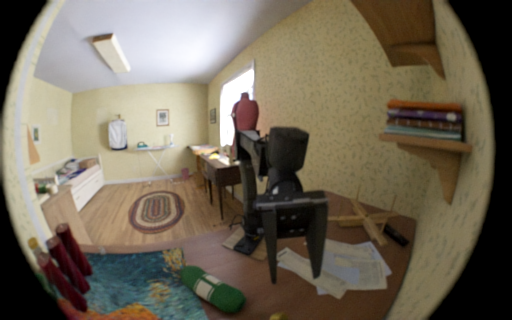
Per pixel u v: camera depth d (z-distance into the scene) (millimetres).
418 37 160
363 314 139
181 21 1173
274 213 176
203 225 1779
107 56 1235
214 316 223
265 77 1657
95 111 2398
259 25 1392
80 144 2232
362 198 807
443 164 135
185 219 1879
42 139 898
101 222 1337
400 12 126
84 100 2160
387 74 577
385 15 172
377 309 128
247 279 370
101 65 1482
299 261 430
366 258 350
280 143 234
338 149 979
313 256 156
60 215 331
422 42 165
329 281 310
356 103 814
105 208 1711
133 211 1842
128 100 2846
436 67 152
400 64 377
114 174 2823
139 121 3067
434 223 165
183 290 297
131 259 360
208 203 2402
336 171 1001
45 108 909
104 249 346
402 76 490
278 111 1529
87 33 655
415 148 212
